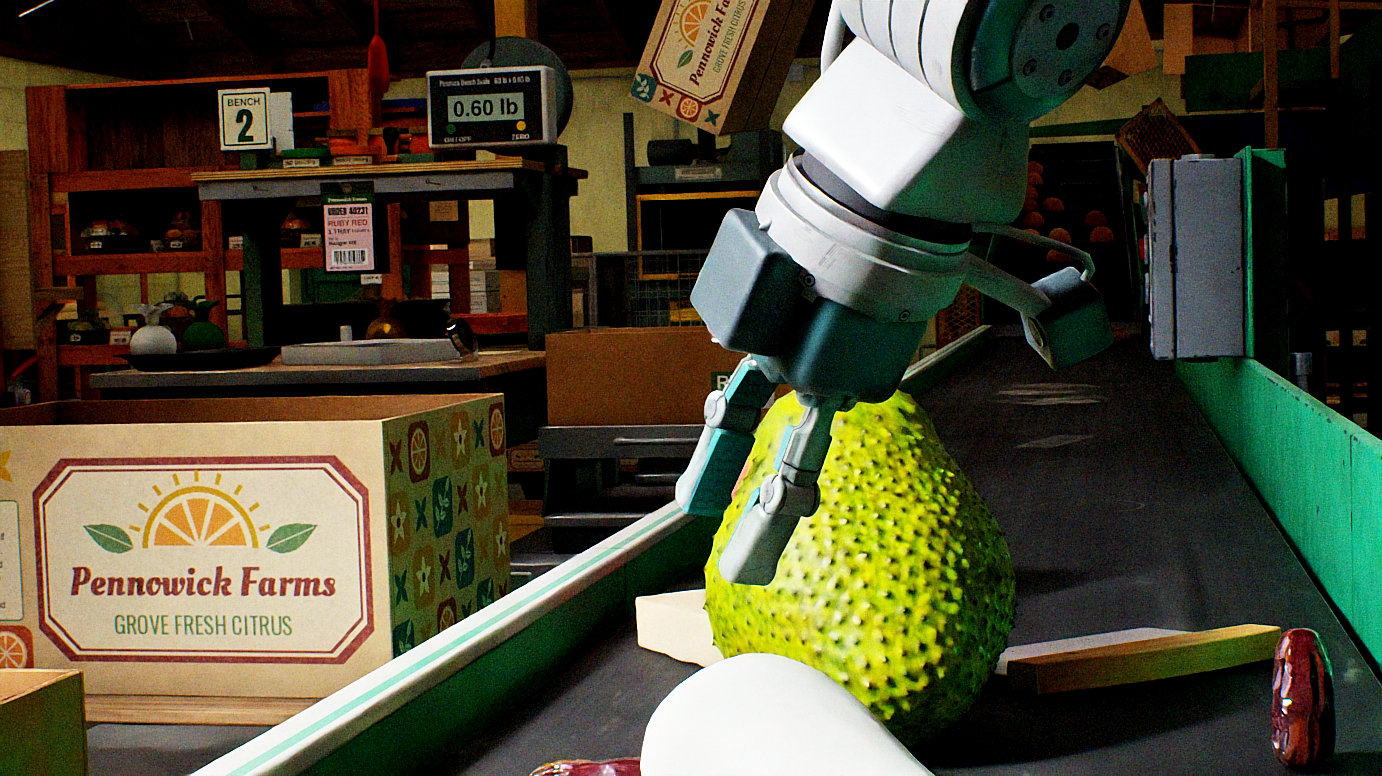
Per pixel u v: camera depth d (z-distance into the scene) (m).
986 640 0.778
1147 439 2.141
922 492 0.793
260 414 1.676
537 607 0.983
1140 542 1.367
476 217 13.223
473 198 3.992
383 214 4.068
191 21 13.118
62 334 10.798
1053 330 0.644
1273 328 1.961
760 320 0.593
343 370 3.155
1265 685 0.901
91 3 12.380
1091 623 1.068
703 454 0.661
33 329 4.708
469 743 0.835
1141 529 1.432
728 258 0.598
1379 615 0.985
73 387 11.489
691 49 3.467
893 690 0.753
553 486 3.347
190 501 1.389
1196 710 0.856
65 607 1.414
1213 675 0.926
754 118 3.644
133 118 8.459
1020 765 0.771
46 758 0.919
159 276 13.418
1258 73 7.219
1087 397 2.823
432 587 1.452
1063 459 1.953
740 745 0.572
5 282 4.711
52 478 1.410
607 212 13.042
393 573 1.373
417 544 1.422
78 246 8.498
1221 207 1.927
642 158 12.971
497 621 0.934
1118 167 7.756
